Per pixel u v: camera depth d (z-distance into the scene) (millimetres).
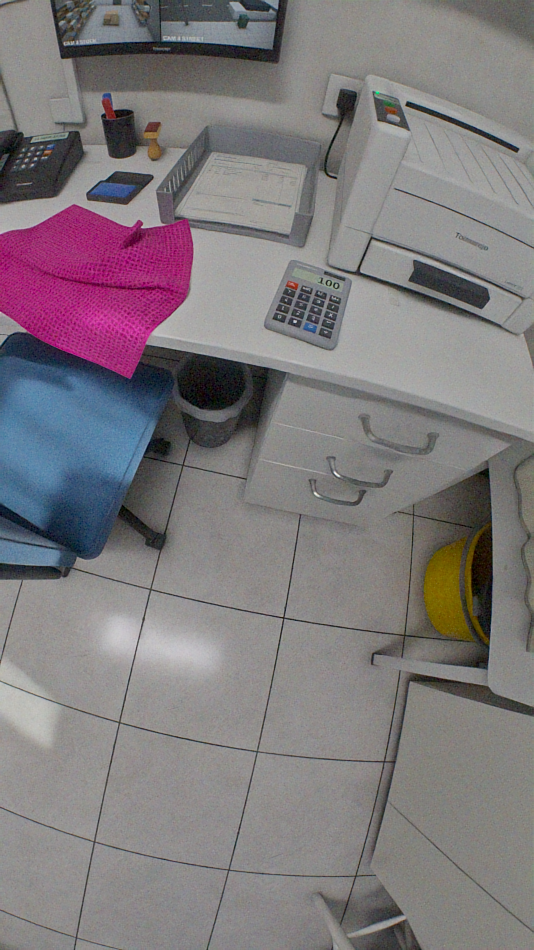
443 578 965
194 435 1132
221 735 886
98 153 649
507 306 456
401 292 515
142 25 387
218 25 382
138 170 615
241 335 454
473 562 1092
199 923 644
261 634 1000
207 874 716
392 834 678
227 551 1083
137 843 742
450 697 712
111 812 774
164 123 619
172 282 462
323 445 671
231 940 621
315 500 966
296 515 1138
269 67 481
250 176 605
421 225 400
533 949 206
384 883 600
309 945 615
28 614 967
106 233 520
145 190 582
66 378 735
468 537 892
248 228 540
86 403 722
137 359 483
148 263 486
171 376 768
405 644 1004
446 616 933
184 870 717
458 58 372
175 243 516
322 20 380
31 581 1004
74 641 953
